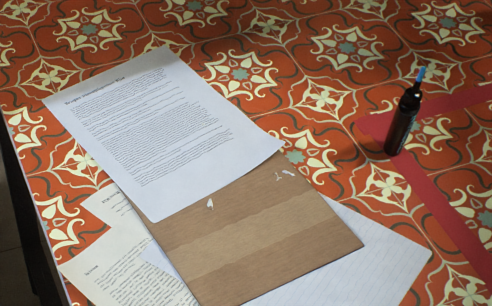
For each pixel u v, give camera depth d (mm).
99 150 983
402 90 1052
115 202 932
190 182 944
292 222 904
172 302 842
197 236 891
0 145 1480
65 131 1009
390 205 926
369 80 1066
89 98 1048
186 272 861
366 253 880
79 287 846
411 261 873
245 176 950
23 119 1024
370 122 1014
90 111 1032
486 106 1031
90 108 1035
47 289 1660
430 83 1061
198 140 988
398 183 947
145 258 876
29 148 991
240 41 1121
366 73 1075
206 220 905
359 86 1058
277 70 1081
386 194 937
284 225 902
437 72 1075
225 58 1098
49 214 922
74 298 847
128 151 980
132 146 986
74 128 1012
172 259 872
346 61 1091
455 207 923
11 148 1471
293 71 1079
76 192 943
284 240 888
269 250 879
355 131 1004
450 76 1069
